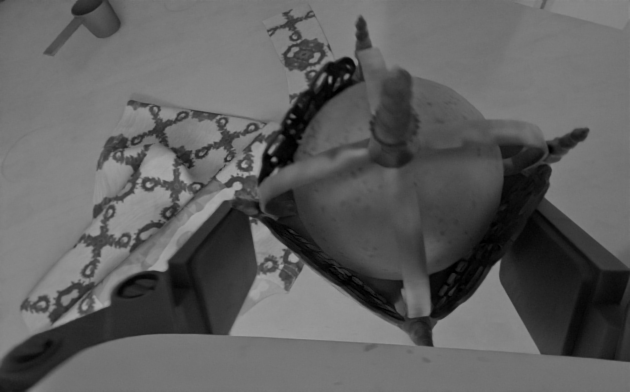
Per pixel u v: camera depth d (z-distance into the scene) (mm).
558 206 258
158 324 65
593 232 245
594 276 66
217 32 444
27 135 428
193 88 404
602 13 319
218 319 92
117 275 288
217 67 413
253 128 353
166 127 380
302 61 384
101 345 52
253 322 266
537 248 85
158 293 74
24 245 348
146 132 383
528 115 298
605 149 271
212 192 309
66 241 339
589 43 319
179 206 324
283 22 422
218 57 421
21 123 442
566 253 72
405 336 240
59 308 299
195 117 378
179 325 79
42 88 468
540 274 84
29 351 66
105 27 478
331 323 254
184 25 467
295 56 390
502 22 353
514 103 306
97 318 76
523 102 305
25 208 371
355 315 253
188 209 305
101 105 425
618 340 58
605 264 66
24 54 519
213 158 346
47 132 423
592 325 67
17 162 409
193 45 442
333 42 391
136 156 350
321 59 379
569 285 71
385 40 375
